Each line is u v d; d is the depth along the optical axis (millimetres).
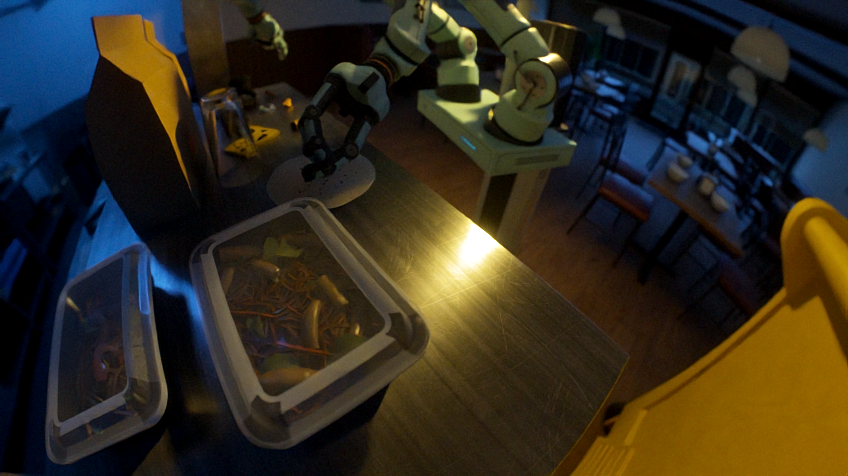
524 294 291
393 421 191
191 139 369
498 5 504
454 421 193
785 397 160
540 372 224
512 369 228
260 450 158
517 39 524
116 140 226
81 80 1389
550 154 722
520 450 173
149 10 1572
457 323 263
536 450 171
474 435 184
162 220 324
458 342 247
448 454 172
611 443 677
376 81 376
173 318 228
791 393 151
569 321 265
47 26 786
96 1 1058
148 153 266
